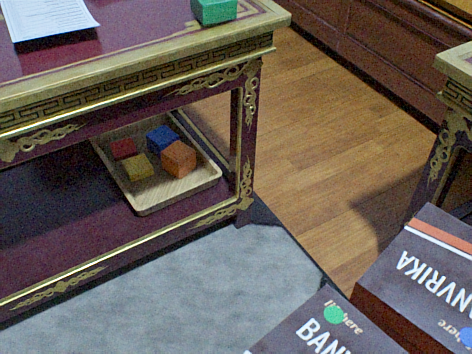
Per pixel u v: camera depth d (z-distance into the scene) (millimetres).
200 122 1623
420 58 1525
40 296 1047
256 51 925
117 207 1200
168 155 1237
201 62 872
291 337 616
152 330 1093
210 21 840
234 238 1277
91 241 1126
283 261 1229
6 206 1197
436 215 744
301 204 1375
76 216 1178
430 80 1523
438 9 1395
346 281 1200
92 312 1122
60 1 892
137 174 1241
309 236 1296
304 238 1291
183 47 806
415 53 1535
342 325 631
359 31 1711
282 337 616
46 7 875
